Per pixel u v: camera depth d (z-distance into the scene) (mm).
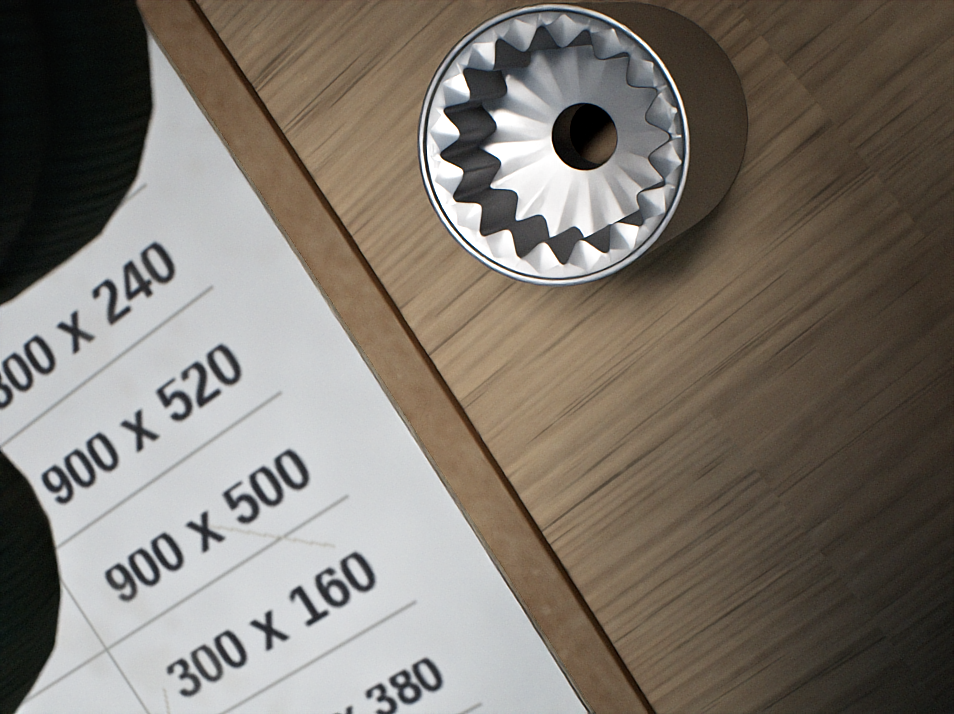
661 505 262
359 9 256
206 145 268
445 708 282
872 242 238
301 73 263
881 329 241
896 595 252
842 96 233
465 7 250
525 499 271
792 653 261
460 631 277
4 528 60
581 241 213
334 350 270
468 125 218
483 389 268
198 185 271
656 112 204
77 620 306
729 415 254
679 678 270
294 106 265
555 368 262
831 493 251
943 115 228
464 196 221
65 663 310
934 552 248
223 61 264
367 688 287
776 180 240
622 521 266
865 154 234
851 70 231
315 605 286
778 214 242
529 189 229
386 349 269
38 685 314
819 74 233
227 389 280
